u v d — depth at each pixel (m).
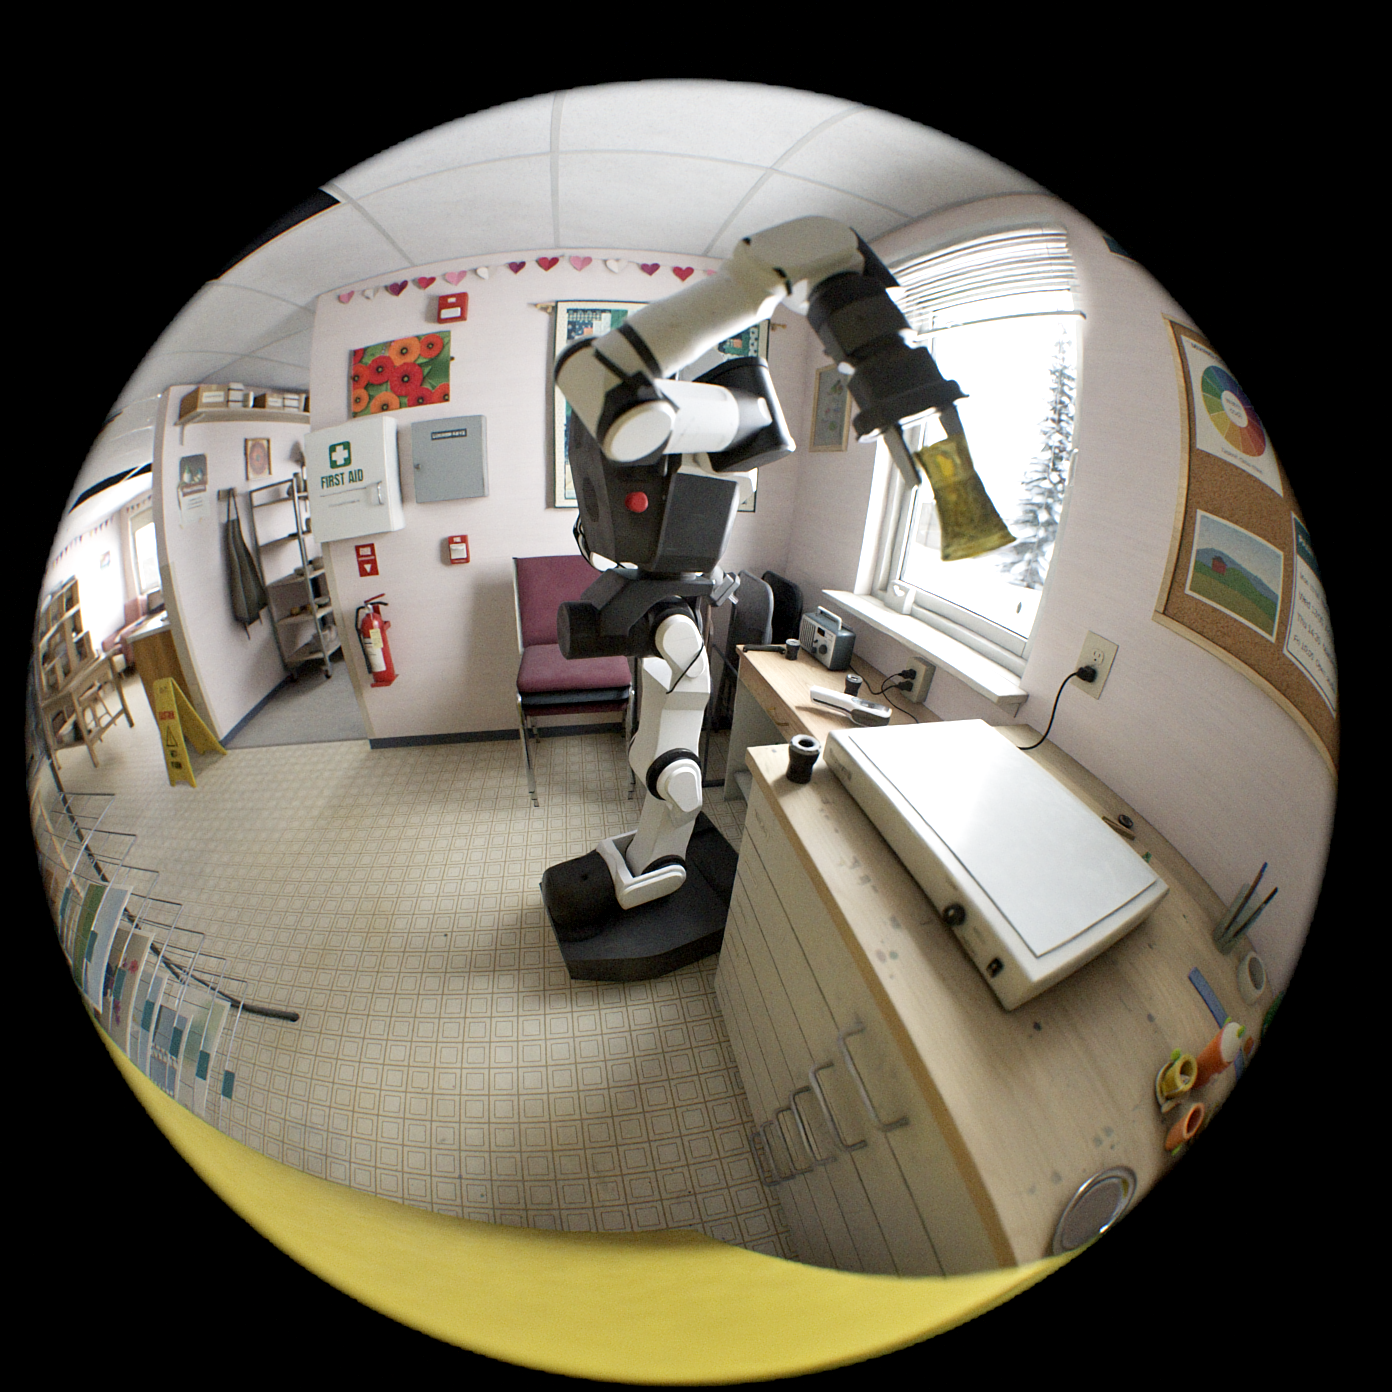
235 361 1.144
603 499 0.678
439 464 1.509
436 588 1.845
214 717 1.941
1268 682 0.312
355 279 0.969
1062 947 0.344
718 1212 0.680
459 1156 0.730
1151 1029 0.275
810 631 1.523
